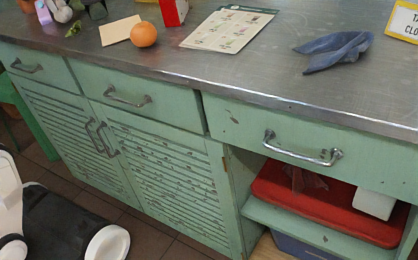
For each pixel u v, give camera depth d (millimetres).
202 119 801
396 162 564
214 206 1056
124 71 837
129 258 1432
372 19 736
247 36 767
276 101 607
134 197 1402
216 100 715
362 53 651
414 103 531
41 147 2074
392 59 621
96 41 894
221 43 766
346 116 546
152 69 749
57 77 1067
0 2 2027
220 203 1012
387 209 845
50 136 1490
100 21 987
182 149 934
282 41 733
